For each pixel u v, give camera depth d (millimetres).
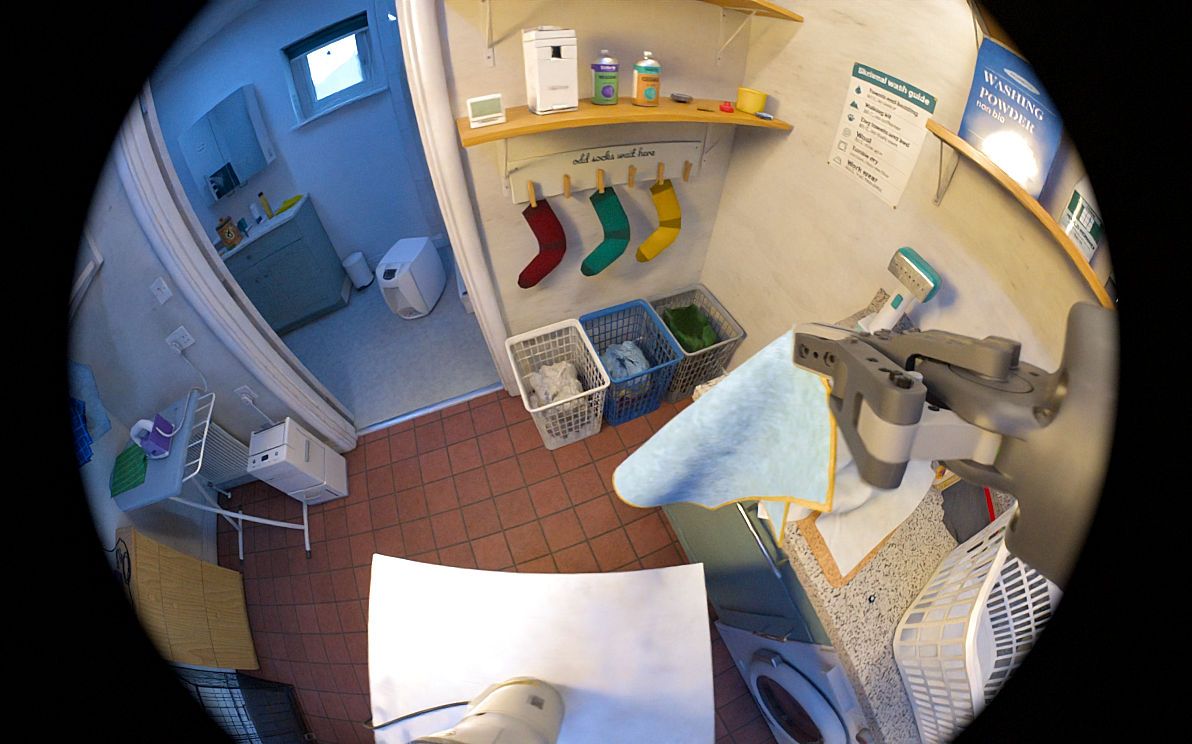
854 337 94
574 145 820
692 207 1150
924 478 393
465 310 1965
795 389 165
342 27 917
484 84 599
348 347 1801
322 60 1051
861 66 413
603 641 316
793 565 400
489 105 518
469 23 460
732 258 1233
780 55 601
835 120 578
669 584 361
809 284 913
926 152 390
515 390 1564
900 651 223
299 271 1618
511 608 341
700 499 351
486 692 237
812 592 357
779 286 1045
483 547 1165
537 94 547
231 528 987
